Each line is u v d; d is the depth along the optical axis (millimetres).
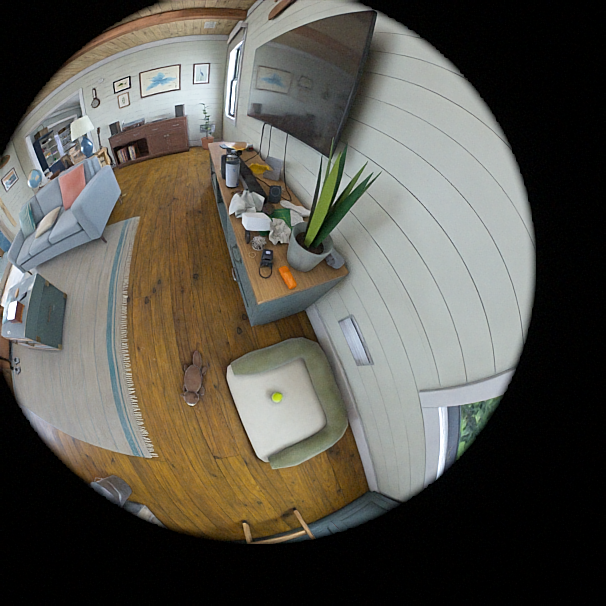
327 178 354
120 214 1466
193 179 1980
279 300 616
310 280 615
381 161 383
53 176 683
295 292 596
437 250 277
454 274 224
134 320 907
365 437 488
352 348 698
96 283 966
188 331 951
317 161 698
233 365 760
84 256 1072
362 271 609
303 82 399
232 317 1053
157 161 2359
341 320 779
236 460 489
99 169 1044
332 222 450
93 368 599
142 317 934
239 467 454
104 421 390
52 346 424
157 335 892
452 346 203
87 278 963
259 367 745
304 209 838
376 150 381
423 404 229
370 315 587
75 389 416
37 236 555
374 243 523
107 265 1082
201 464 428
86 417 322
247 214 670
